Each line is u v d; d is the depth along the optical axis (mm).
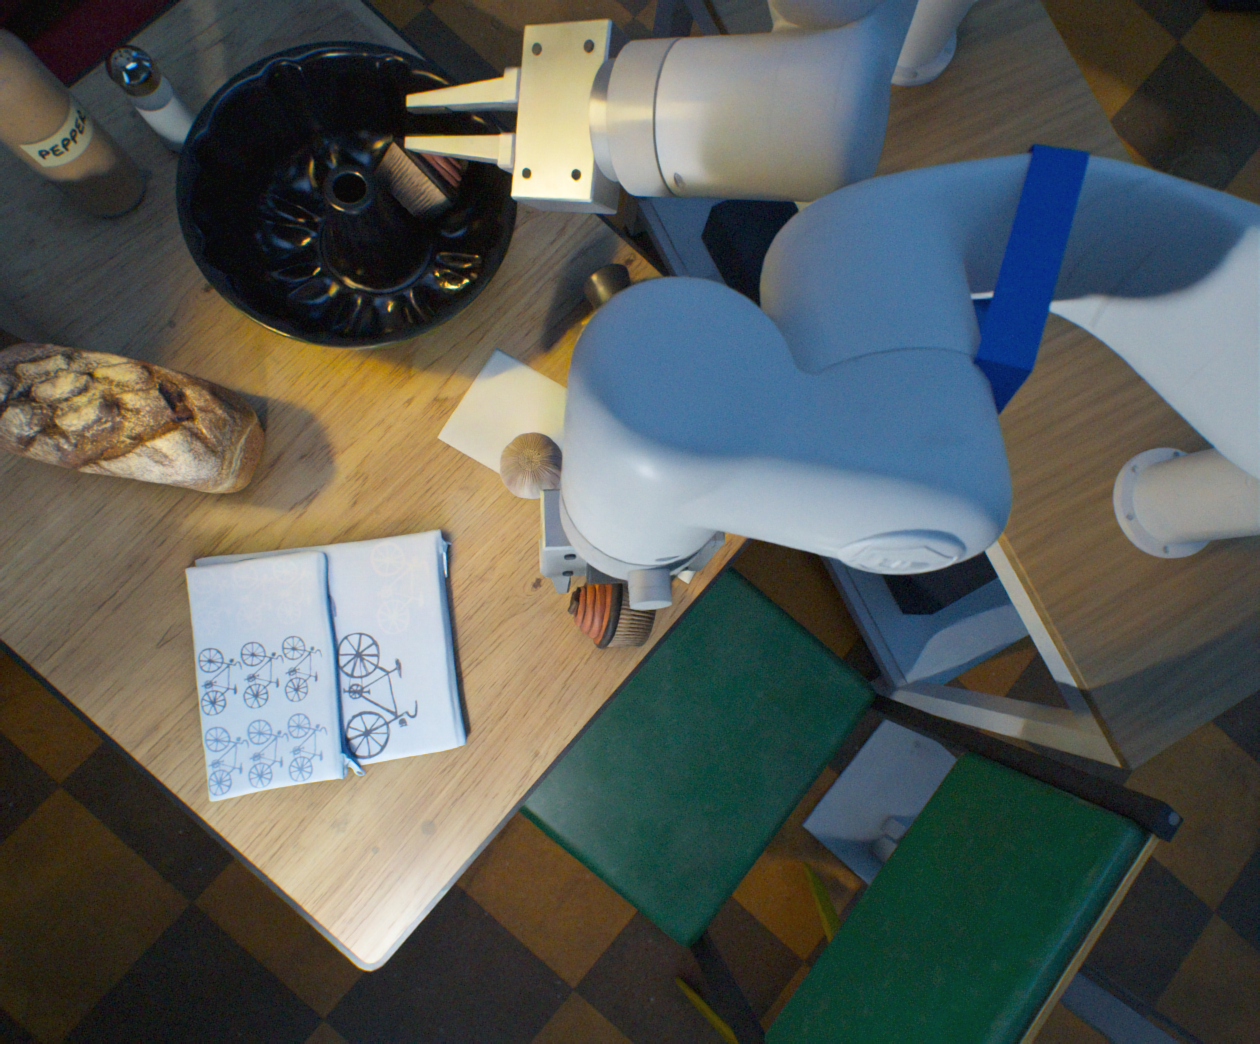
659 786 861
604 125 371
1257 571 794
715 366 210
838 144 322
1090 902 527
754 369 212
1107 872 531
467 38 1442
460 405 601
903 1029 566
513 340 614
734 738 878
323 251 599
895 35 346
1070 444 785
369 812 557
